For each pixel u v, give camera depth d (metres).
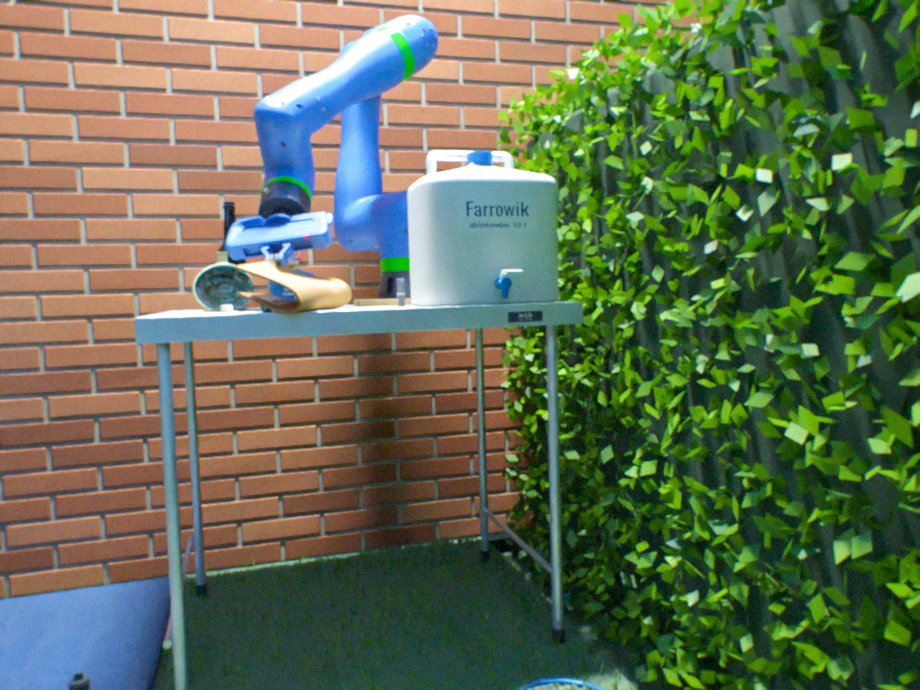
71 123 1.772
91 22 1.770
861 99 0.851
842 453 0.897
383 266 1.671
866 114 0.872
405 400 2.046
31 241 1.768
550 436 1.454
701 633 1.295
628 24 1.360
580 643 1.454
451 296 1.348
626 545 1.508
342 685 1.351
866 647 0.943
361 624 1.594
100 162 1.795
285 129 1.408
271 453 1.952
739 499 1.174
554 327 1.435
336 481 2.006
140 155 1.818
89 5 1.768
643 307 1.345
